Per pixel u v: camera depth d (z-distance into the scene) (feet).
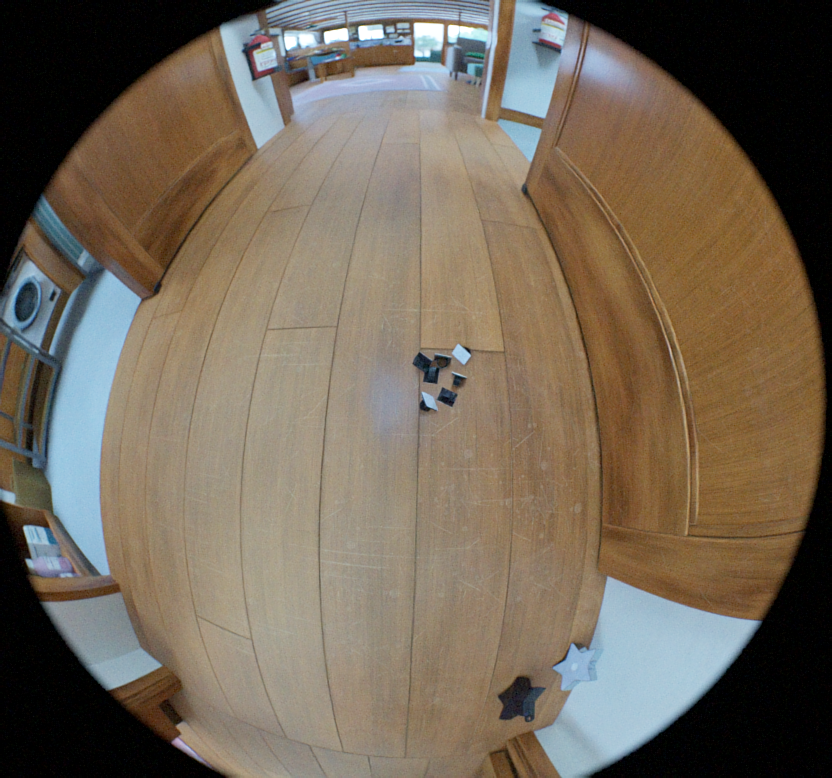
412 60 9.955
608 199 0.826
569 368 1.272
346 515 1.090
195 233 1.716
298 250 1.523
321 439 1.184
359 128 2.277
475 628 0.922
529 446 1.165
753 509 0.196
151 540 0.988
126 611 0.730
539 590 0.964
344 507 1.100
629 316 0.882
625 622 0.659
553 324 1.347
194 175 1.398
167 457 1.146
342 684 0.806
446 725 0.678
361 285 1.419
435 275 1.434
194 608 0.888
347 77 5.860
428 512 1.093
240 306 1.409
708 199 0.240
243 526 1.061
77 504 0.955
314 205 1.677
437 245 1.507
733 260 0.253
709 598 0.223
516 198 1.704
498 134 2.252
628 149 0.507
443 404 1.225
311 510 1.094
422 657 0.877
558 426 1.188
